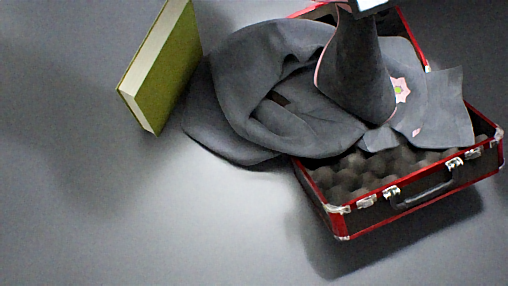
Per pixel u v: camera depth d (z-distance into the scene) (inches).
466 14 40.51
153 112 35.26
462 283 36.91
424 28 40.29
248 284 36.80
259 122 35.47
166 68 33.76
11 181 37.98
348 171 35.14
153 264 37.00
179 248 37.21
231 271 36.95
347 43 31.35
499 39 40.17
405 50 36.87
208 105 38.89
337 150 35.25
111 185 37.98
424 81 36.06
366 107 34.67
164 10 32.06
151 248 37.20
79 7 40.41
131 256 37.09
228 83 36.71
